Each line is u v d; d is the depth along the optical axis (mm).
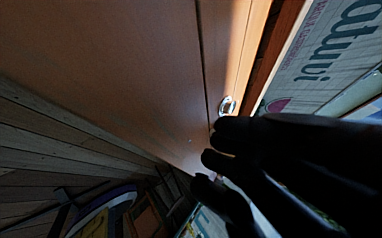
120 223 1280
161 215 1234
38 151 527
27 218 606
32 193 584
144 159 1193
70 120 565
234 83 176
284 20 148
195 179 69
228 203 55
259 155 52
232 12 87
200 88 103
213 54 93
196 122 132
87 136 660
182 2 53
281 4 148
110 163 877
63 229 826
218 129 50
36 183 577
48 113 495
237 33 108
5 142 442
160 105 73
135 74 52
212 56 94
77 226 727
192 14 60
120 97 51
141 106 62
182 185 1590
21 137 467
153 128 78
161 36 53
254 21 126
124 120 58
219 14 76
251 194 50
